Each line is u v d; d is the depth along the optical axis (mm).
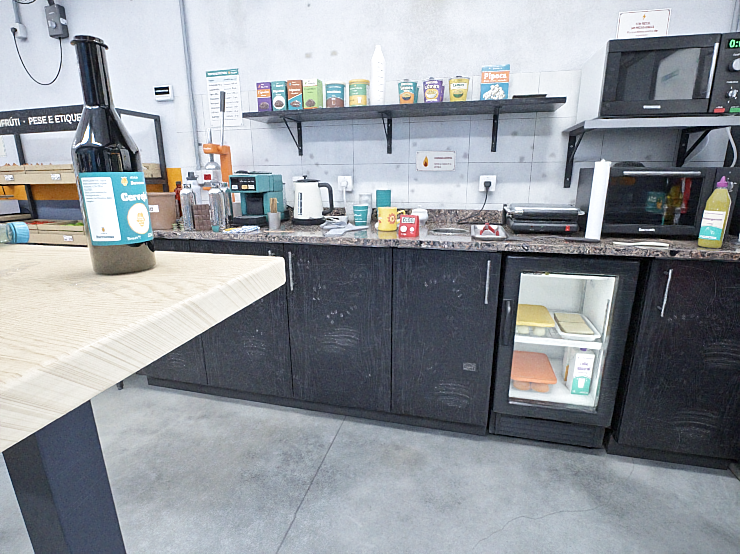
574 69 1717
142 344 267
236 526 1293
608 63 1362
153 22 2152
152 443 1700
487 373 1585
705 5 1545
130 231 385
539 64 1746
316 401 1917
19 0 2125
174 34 2140
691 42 1287
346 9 1889
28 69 2441
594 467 1540
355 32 1906
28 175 2259
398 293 1593
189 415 1901
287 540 1243
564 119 1777
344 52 1942
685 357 1380
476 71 1817
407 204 2057
